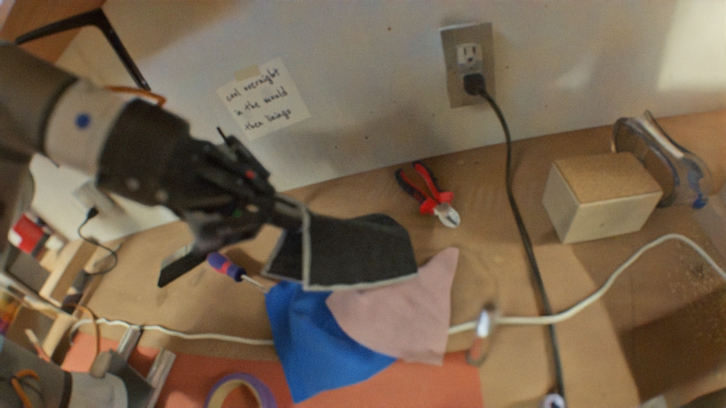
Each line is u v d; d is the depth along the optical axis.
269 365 0.276
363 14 0.303
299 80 0.371
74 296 0.478
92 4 0.213
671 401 0.120
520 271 0.271
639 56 0.287
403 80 0.372
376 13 0.301
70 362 0.348
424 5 0.291
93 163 0.120
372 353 0.254
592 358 0.182
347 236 0.252
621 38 0.275
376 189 0.440
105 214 0.529
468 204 0.361
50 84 0.091
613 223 0.235
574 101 0.371
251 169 0.212
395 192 0.422
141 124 0.130
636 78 0.317
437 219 0.359
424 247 0.335
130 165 0.128
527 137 0.433
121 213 0.595
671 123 0.329
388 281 0.271
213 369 0.287
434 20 0.305
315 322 0.300
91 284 0.500
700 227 0.201
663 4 0.212
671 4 0.206
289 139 0.448
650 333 0.169
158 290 0.428
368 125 0.429
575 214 0.233
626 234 0.246
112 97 0.125
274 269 0.268
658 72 0.297
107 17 0.255
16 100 0.076
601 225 0.239
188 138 0.182
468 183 0.388
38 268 0.380
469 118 0.414
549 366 0.195
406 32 0.319
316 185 0.499
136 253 0.552
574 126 0.406
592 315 0.208
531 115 0.400
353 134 0.442
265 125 0.426
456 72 0.316
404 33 0.320
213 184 0.173
